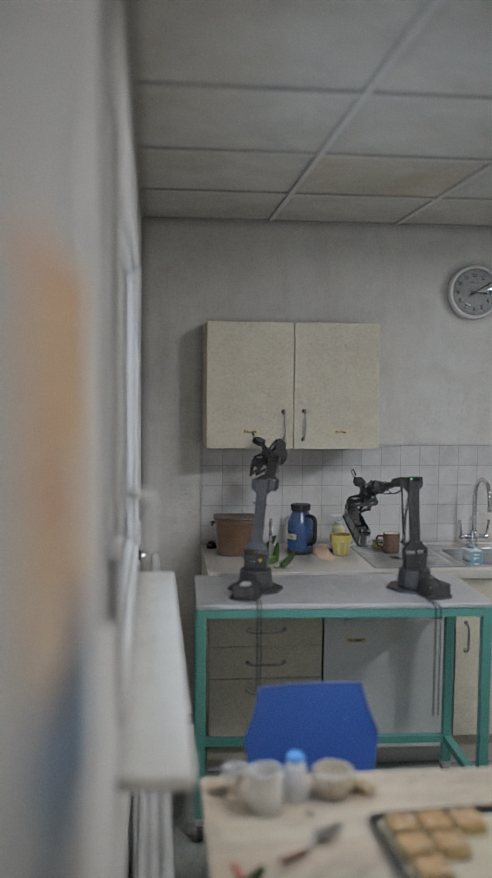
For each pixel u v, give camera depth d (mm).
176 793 3572
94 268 855
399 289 4220
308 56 2017
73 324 618
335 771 2078
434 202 3636
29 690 402
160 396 4145
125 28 1762
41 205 443
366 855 1782
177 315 4122
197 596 3251
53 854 501
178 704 1683
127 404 2601
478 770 2174
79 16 678
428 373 4269
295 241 4150
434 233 4215
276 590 3318
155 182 3345
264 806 1926
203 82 2202
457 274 4197
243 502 4219
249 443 3882
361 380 3911
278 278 4156
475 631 3789
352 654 3739
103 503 1016
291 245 4150
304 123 2549
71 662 609
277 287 4159
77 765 657
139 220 3508
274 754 2605
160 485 4180
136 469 2639
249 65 2079
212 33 1887
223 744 3627
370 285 4204
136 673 1856
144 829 1977
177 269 4104
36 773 426
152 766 1415
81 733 693
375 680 3759
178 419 4163
